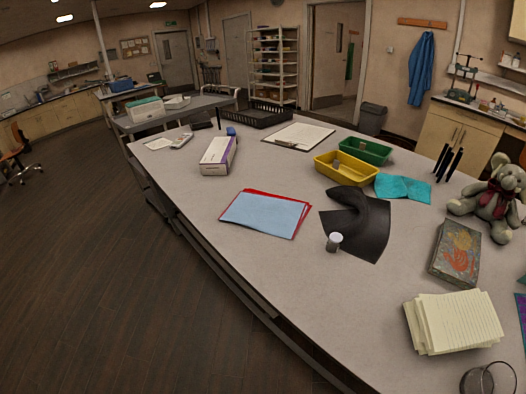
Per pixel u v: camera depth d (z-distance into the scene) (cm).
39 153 323.0
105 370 74.9
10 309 92.4
